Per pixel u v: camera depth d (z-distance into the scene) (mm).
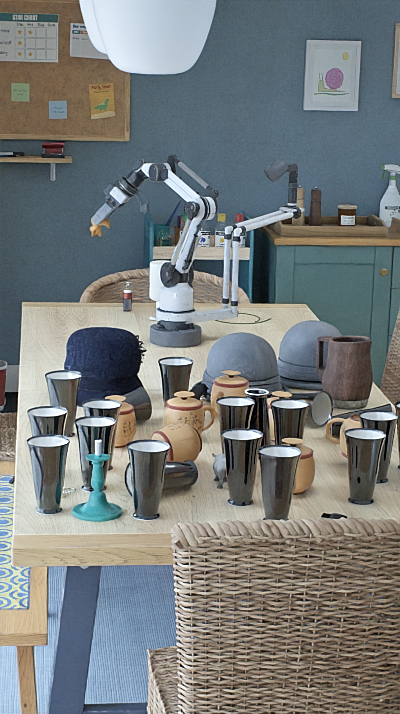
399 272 6370
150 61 3211
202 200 4375
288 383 4087
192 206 4322
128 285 5008
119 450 3490
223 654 2567
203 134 6580
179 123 6557
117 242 6652
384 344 6438
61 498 3060
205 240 6375
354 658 2646
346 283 6366
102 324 4819
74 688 3174
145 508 3023
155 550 2894
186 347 4535
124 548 2887
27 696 3302
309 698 2664
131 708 3207
